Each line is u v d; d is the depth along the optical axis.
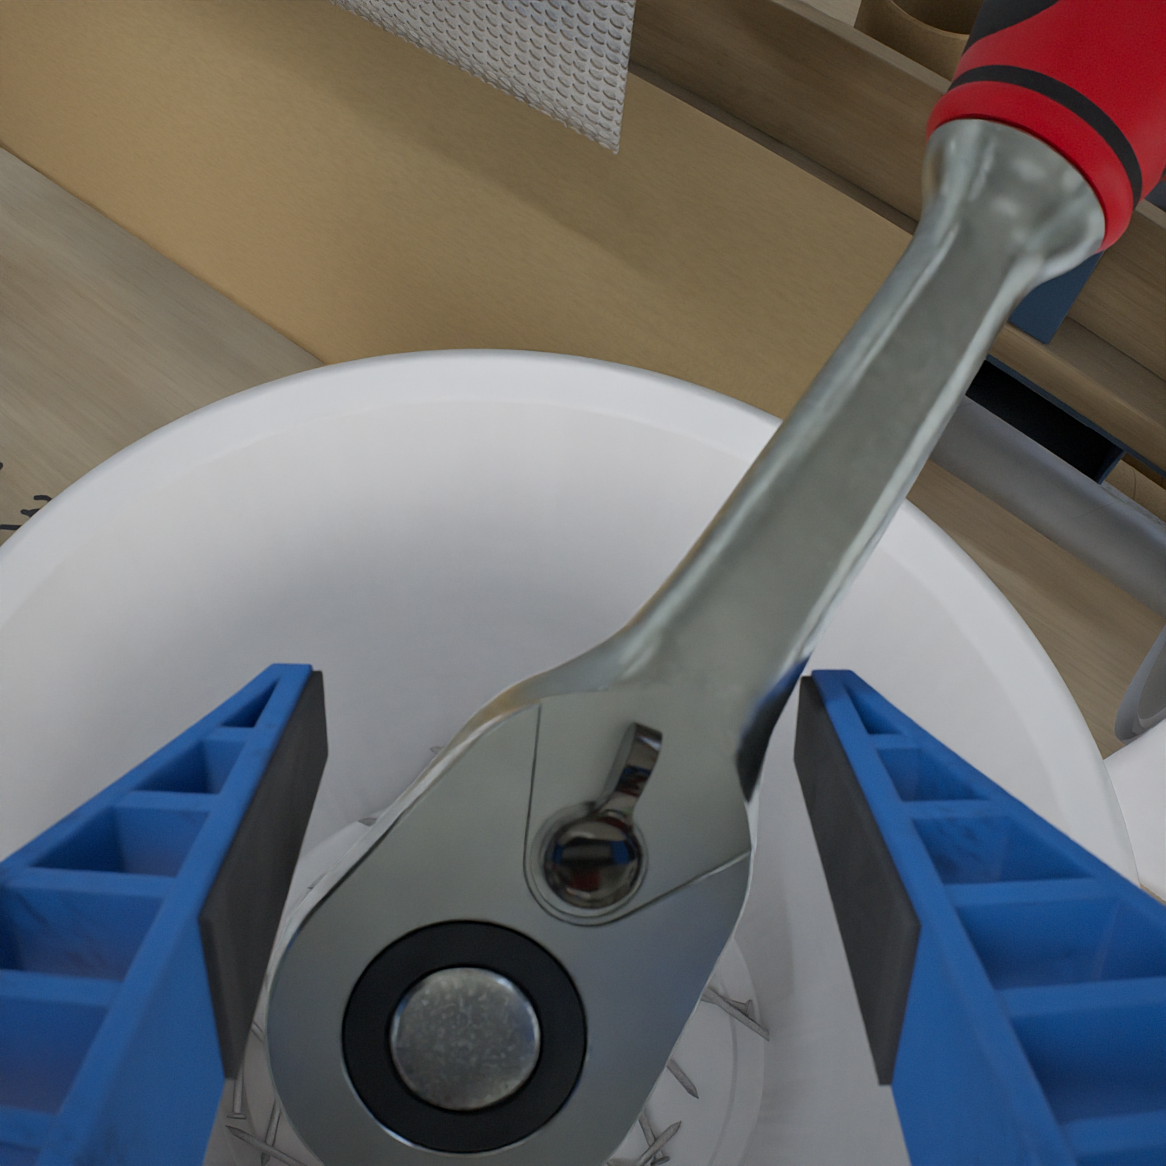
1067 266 0.126
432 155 0.429
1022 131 0.119
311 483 0.318
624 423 0.306
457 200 0.430
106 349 0.607
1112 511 0.409
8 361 0.602
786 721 0.378
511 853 0.107
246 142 0.464
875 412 0.118
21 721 0.295
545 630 0.402
